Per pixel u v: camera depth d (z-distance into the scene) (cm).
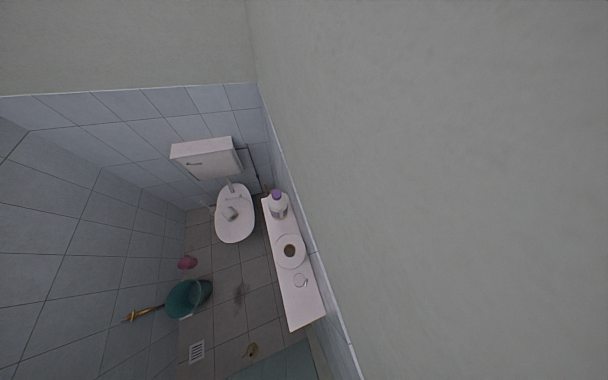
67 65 55.6
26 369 52.6
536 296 5.5
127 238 98.7
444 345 9.8
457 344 8.9
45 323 58.9
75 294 68.9
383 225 12.6
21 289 55.6
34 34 48.1
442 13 6.1
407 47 7.6
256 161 137.0
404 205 10.1
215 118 90.1
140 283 99.8
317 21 14.6
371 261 15.7
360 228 16.2
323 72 15.8
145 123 80.1
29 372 53.0
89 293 73.7
